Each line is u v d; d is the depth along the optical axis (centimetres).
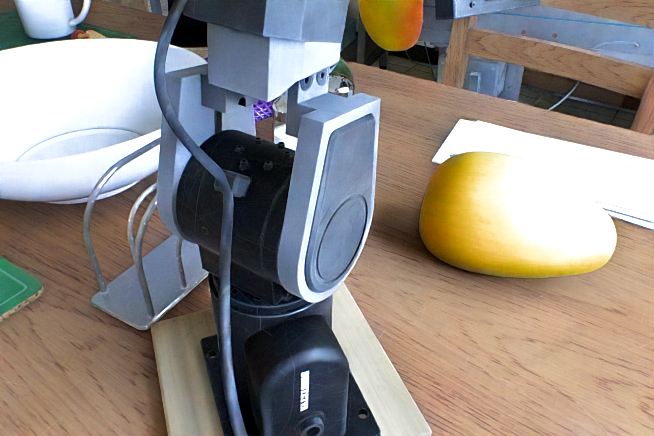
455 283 40.3
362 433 28.6
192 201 23.4
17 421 30.7
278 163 22.5
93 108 58.4
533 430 30.6
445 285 40.1
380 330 36.5
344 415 27.4
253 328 25.4
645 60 112.2
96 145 55.1
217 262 25.5
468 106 65.4
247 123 26.5
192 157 23.7
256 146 23.7
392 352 35.0
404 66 279.5
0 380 33.0
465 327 36.8
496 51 103.8
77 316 37.3
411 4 60.1
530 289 39.9
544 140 57.4
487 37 103.4
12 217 46.4
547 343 35.7
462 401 32.1
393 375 32.2
